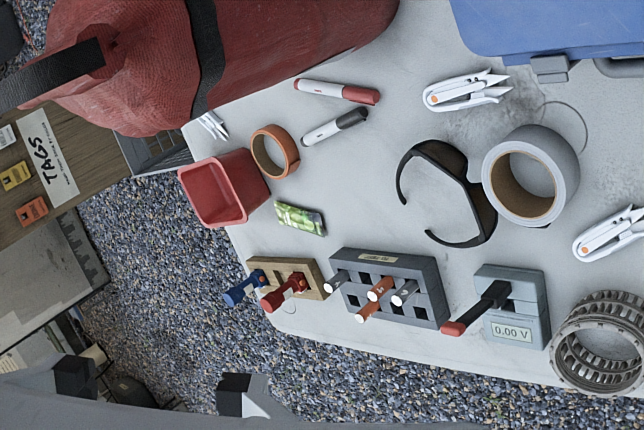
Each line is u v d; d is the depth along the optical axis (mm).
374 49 677
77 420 118
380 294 795
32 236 4037
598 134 530
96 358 6282
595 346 655
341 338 1053
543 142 545
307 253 988
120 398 6070
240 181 929
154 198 3159
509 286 666
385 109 714
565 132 557
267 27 470
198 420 126
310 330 1114
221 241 2838
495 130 618
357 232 870
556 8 376
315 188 887
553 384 737
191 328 3758
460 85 612
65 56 335
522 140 549
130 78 394
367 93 701
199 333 3717
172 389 5020
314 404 3055
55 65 331
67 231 4241
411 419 2467
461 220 718
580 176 568
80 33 344
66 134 1644
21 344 6619
